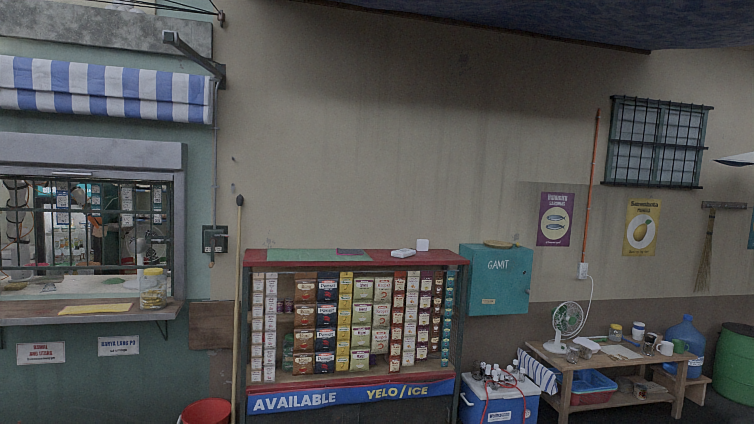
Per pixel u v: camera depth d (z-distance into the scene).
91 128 2.314
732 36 1.942
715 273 3.628
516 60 2.910
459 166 2.898
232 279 2.604
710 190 3.499
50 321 2.107
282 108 2.556
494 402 2.707
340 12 2.574
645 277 3.436
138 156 2.236
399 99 2.734
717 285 3.651
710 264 3.600
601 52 3.074
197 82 2.242
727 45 2.160
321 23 2.553
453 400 2.727
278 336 2.712
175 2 2.157
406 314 2.602
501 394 2.714
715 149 3.459
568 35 2.526
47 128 2.262
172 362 2.574
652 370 3.580
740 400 3.355
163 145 2.260
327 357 2.491
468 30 2.795
